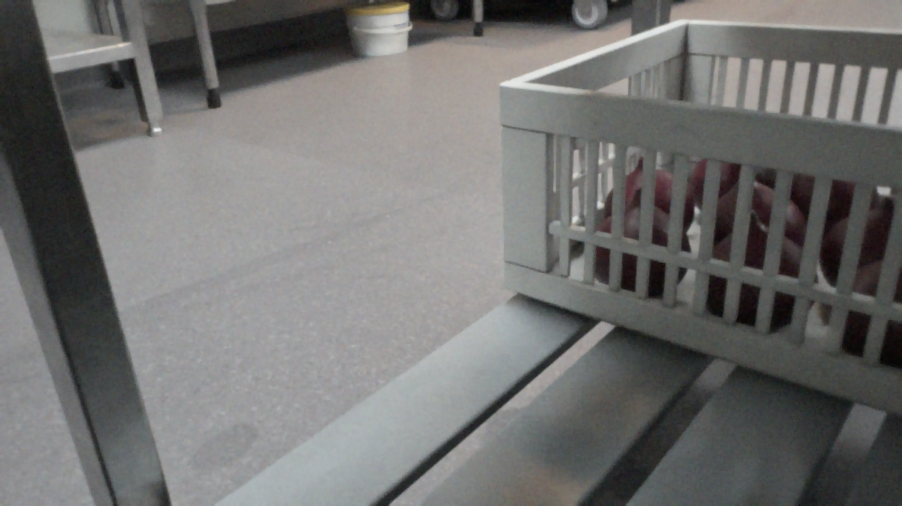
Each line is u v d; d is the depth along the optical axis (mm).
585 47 2262
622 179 480
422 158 1369
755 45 669
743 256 447
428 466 426
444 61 2186
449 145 1432
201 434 676
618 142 467
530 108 501
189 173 1365
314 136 1542
